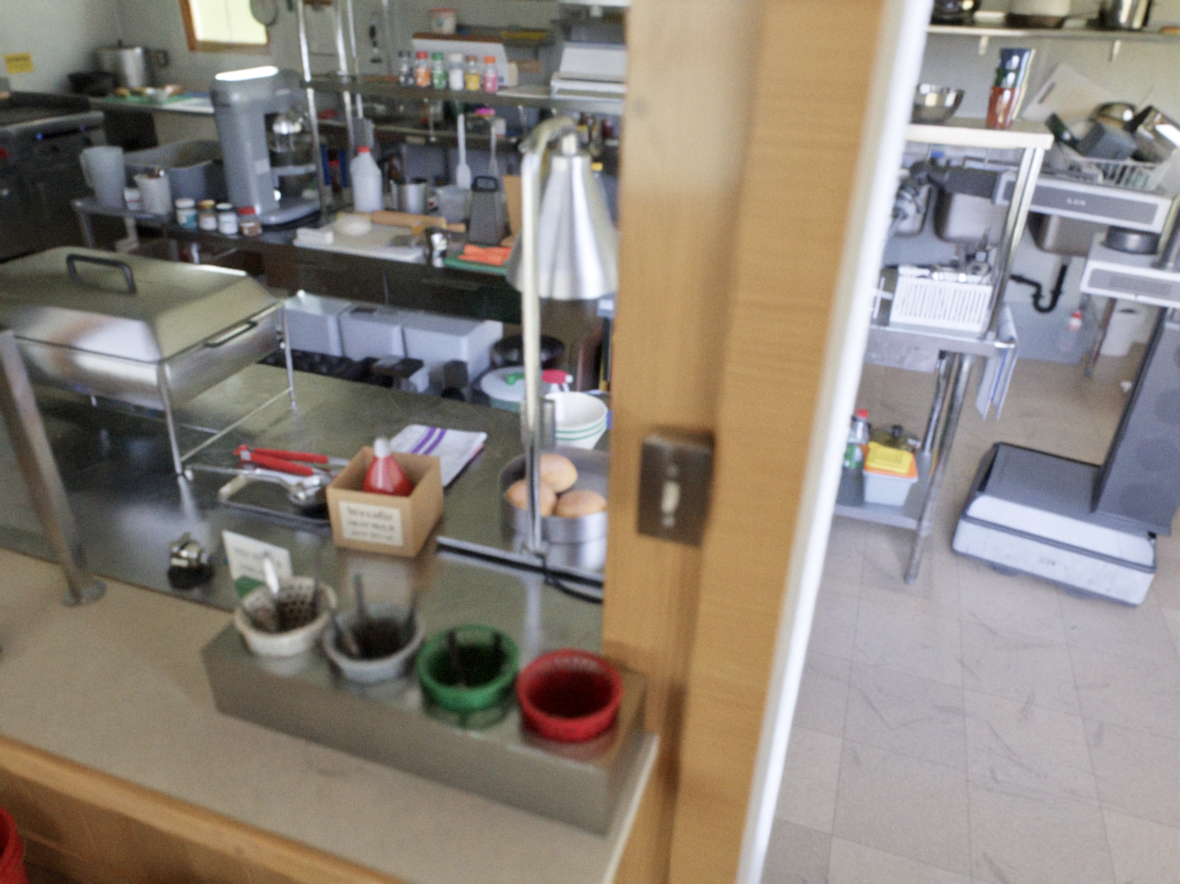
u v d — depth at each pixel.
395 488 1.381
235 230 3.068
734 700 0.992
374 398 1.872
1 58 5.241
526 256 1.127
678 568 0.952
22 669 1.147
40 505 1.195
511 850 0.932
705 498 0.845
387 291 2.936
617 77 2.692
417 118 5.344
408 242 2.951
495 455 1.671
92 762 1.019
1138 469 2.602
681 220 0.772
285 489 1.482
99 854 1.787
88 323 1.508
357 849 0.929
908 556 2.963
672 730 1.070
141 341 1.477
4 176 4.635
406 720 0.968
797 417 0.805
